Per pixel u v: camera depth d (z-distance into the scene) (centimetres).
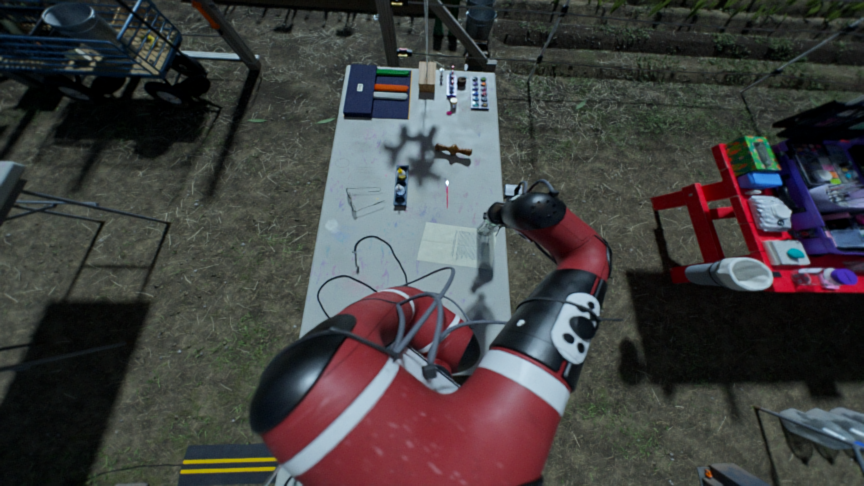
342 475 14.5
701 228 152.8
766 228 104.3
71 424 131.2
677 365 157.3
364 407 16.4
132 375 139.3
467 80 123.6
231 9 229.0
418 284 92.1
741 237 187.6
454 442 17.2
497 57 227.5
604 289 32.3
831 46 249.5
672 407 149.9
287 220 171.5
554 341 24.7
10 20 154.9
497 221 50.1
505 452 17.6
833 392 157.8
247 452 131.3
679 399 151.5
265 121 194.6
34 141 178.5
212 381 140.6
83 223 163.0
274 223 169.8
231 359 144.4
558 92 221.1
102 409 133.9
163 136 185.6
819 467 144.8
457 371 55.3
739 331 166.1
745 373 158.2
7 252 155.0
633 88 227.7
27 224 160.8
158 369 140.9
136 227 164.2
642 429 145.5
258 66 207.1
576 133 208.4
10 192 97.8
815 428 128.8
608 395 149.9
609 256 36.7
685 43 240.4
